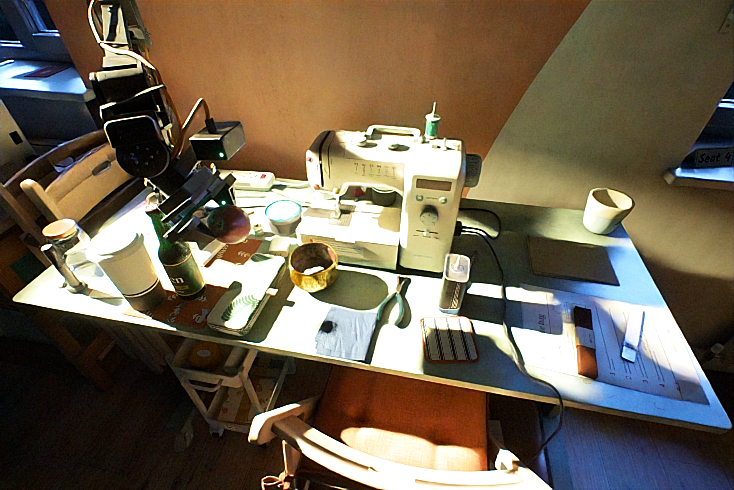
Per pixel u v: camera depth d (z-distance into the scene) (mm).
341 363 685
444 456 720
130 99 482
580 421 1313
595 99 931
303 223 851
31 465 1203
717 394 1390
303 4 921
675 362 672
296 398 1376
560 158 1047
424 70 966
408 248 795
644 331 724
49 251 732
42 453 1231
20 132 1068
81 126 1309
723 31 793
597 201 906
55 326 1163
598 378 648
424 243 778
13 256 1007
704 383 642
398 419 775
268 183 1097
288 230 935
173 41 1046
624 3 799
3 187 909
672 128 940
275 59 1023
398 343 704
